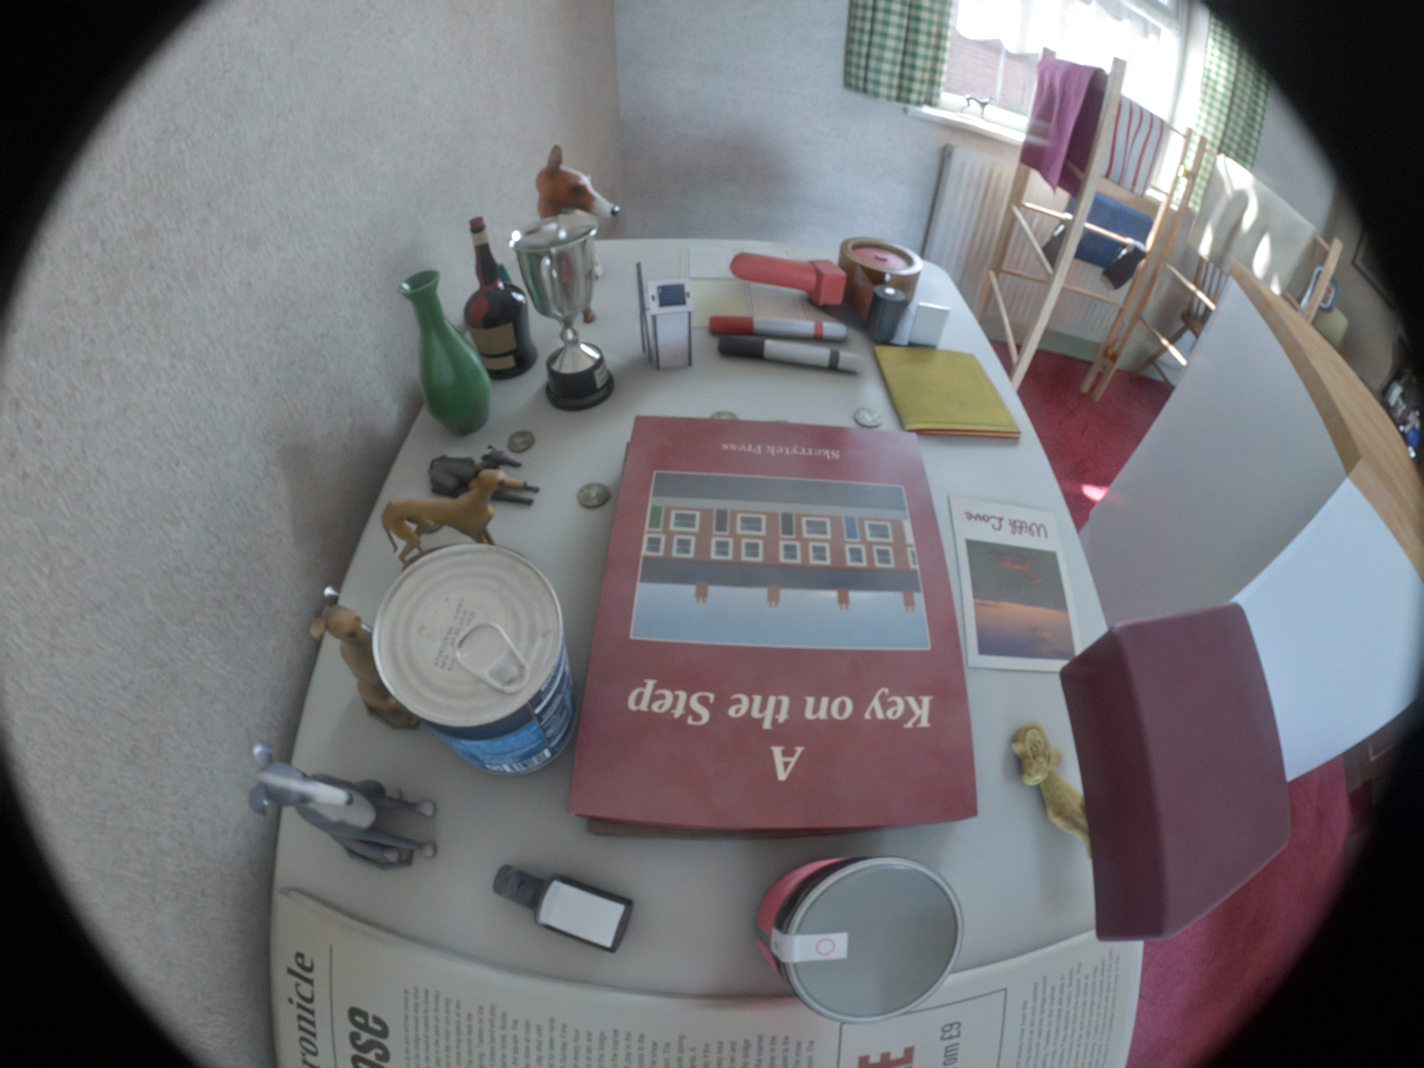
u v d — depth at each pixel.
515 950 0.226
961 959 0.217
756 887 0.254
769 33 1.013
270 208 0.239
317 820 0.177
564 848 0.265
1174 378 1.763
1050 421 1.567
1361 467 0.229
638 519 0.347
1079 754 0.169
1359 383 0.392
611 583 0.320
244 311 0.247
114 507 0.157
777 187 1.456
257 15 0.115
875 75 0.988
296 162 0.246
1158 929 0.092
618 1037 0.193
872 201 1.458
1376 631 0.273
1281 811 0.099
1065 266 0.781
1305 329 0.430
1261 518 0.448
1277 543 0.398
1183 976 0.528
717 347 0.517
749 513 0.350
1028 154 0.854
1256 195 0.597
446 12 0.335
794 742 0.266
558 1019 0.197
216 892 0.185
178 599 0.213
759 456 0.378
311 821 0.178
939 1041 0.180
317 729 0.294
